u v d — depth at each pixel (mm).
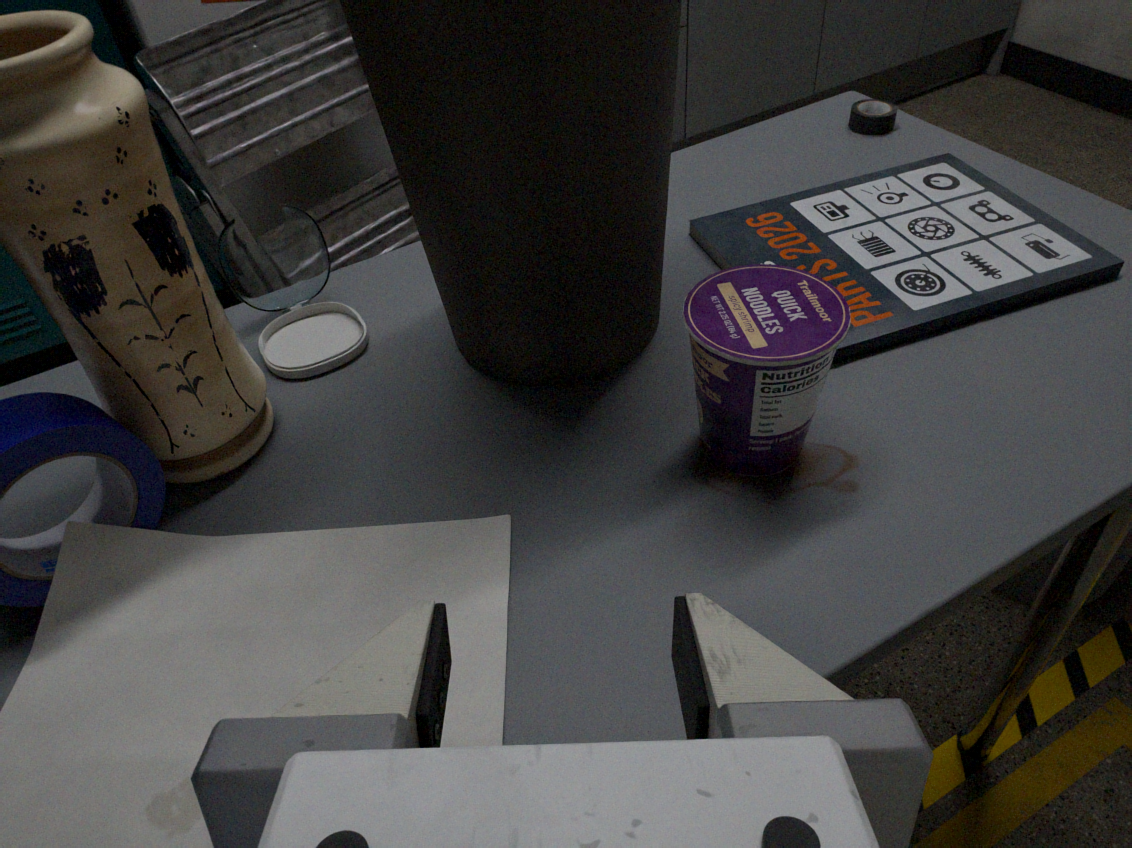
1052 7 2460
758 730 118
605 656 449
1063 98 2519
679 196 801
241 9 1423
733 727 118
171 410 522
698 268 710
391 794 95
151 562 516
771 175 816
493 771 98
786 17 2117
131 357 493
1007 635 1248
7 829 406
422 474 559
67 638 483
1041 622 894
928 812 1076
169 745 430
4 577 461
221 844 118
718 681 133
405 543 516
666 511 519
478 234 502
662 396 596
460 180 471
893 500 512
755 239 710
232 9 1416
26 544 504
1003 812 1068
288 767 100
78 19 420
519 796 95
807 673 134
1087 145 2300
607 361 605
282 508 546
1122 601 1275
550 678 443
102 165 422
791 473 533
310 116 1450
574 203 487
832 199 748
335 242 1494
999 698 1007
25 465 445
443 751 101
